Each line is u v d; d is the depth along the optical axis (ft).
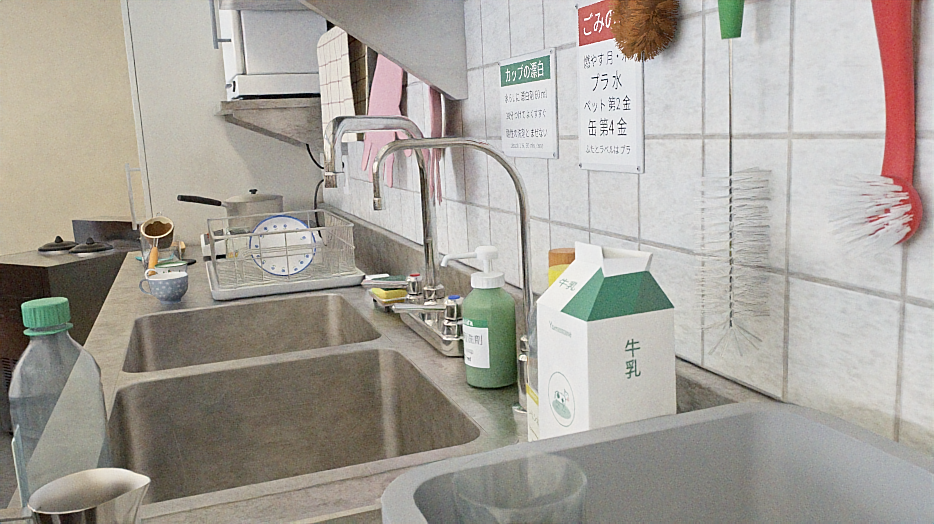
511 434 2.673
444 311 3.641
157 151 7.651
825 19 1.705
